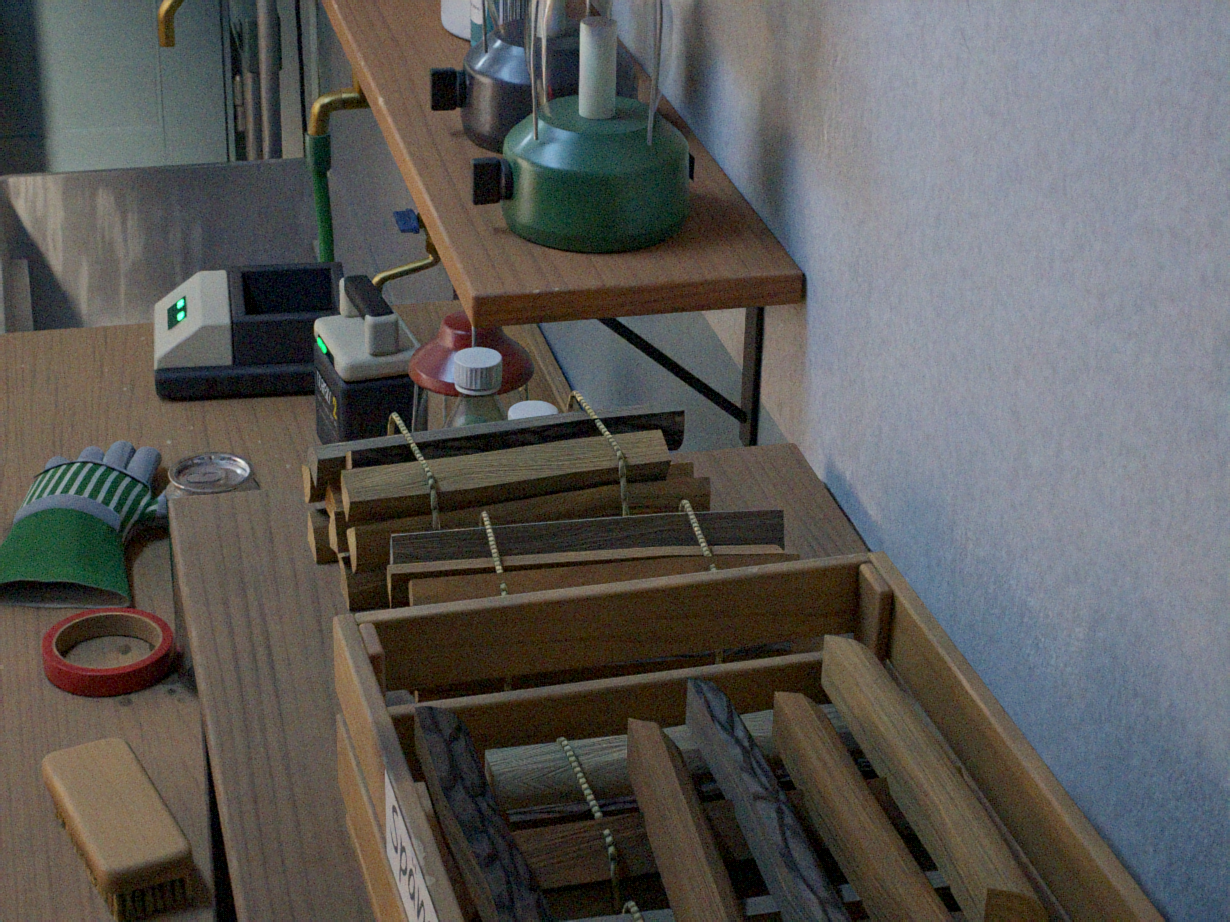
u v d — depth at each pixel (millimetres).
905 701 1025
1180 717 1020
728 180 1587
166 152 4727
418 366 1894
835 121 1385
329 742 1164
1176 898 1039
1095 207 1058
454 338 1883
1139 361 1029
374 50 1806
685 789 964
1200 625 995
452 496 1256
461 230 1501
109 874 1552
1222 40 933
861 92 1338
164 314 2295
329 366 2099
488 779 1020
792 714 1003
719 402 1585
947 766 979
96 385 2265
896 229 1303
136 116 4692
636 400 1910
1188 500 995
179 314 2267
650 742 984
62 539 1929
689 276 1446
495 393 1878
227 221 3345
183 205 3323
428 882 890
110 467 2020
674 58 1711
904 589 1084
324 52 3637
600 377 2026
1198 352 975
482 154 1619
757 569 1097
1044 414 1131
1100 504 1080
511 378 1884
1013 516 1179
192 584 1291
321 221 2643
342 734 1063
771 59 1492
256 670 1219
